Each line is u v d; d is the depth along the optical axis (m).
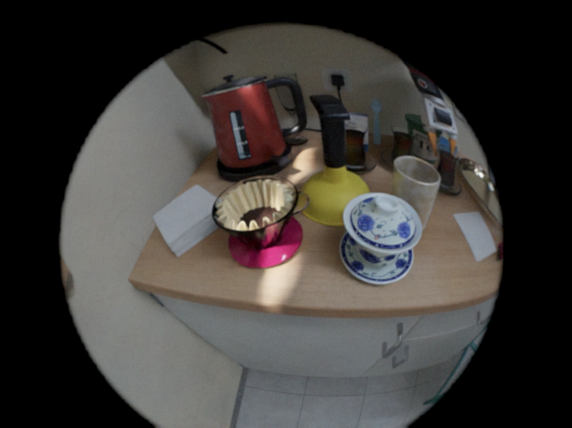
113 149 0.289
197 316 0.452
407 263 0.276
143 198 0.413
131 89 0.247
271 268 0.322
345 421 0.747
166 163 0.475
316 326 0.371
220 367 0.749
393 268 0.282
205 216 0.367
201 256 0.358
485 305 0.266
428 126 0.321
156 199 0.458
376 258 0.262
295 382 0.958
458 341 0.447
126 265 0.370
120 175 0.331
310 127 0.630
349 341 0.418
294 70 0.481
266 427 0.786
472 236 0.284
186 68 0.419
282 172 0.482
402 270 0.272
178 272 0.343
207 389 0.631
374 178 0.426
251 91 0.351
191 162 0.581
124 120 0.288
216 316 0.421
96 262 0.282
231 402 0.799
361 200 0.289
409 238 0.231
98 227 0.287
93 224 0.272
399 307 0.249
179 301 0.407
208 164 0.578
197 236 0.373
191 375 0.557
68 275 0.188
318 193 0.355
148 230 0.439
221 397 0.719
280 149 0.468
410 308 0.246
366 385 0.871
